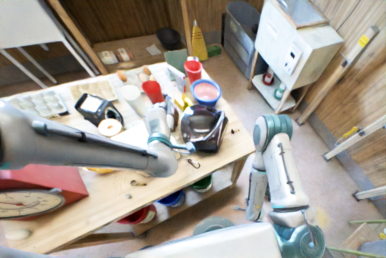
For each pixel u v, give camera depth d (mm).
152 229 1335
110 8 1417
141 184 612
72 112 663
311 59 1235
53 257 156
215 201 1511
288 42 1260
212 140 629
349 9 1229
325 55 1292
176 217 1400
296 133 1968
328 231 1638
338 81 1500
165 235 1340
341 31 1336
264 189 461
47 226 528
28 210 469
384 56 1194
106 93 694
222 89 1960
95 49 1523
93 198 580
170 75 806
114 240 908
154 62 1611
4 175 357
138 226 1145
